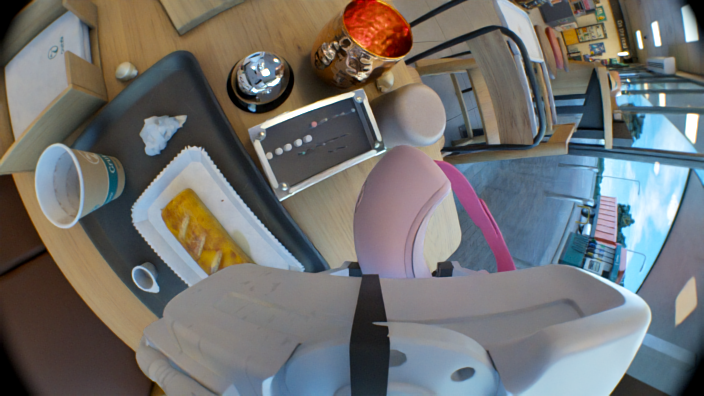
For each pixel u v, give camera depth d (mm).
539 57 525
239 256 208
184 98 174
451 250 403
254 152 228
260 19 192
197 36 162
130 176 156
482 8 1415
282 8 199
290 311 71
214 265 186
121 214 153
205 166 199
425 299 73
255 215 236
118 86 126
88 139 111
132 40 117
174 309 53
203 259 180
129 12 99
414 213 107
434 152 340
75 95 70
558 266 70
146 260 175
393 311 67
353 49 150
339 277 100
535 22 2264
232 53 190
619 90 384
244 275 96
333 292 84
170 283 192
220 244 192
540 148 499
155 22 126
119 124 136
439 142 716
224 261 191
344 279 97
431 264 383
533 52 491
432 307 67
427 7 1121
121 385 177
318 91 247
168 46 147
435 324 59
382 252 112
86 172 82
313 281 95
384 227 110
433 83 1228
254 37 196
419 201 105
